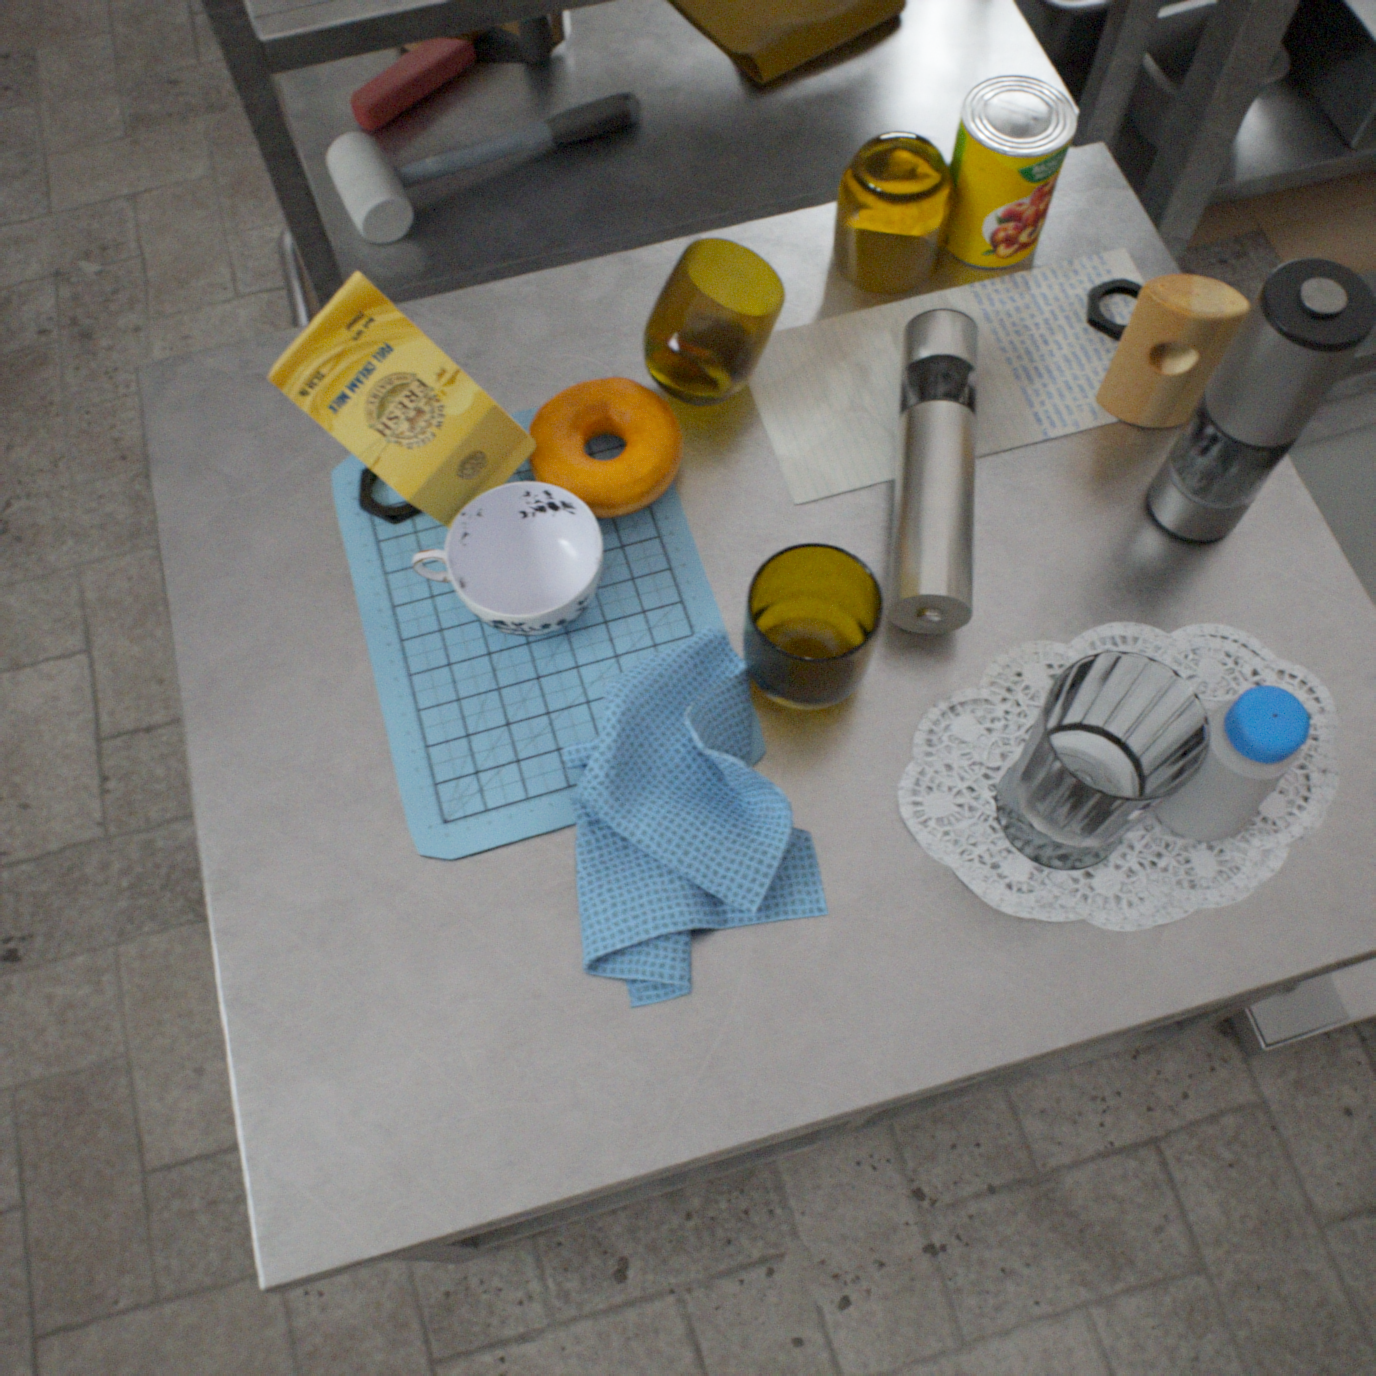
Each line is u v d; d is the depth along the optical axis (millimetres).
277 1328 1191
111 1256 1219
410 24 943
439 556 756
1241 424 705
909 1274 1200
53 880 1379
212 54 1922
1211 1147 1241
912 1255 1207
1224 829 708
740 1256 1210
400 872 730
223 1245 1222
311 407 728
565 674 777
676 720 740
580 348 883
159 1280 1209
